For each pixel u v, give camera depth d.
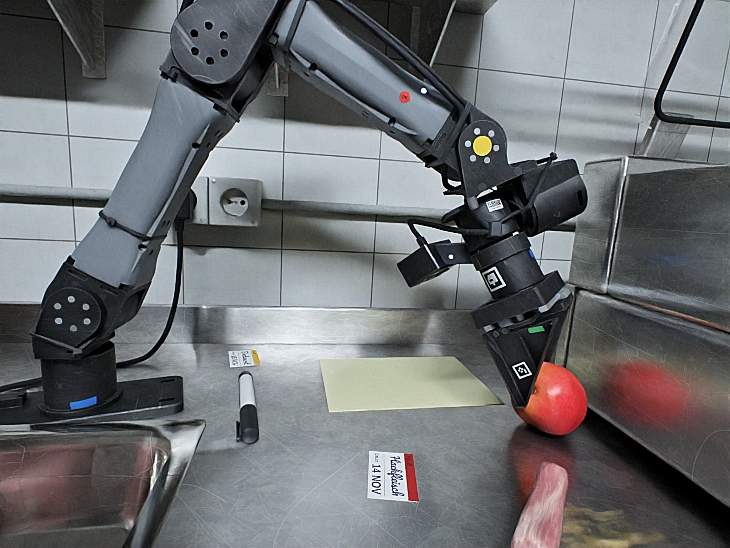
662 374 0.346
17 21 0.527
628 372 0.382
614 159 0.408
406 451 0.368
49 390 0.372
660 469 0.362
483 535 0.277
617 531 0.287
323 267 0.644
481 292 0.691
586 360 0.438
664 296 0.346
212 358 0.558
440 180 0.647
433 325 0.662
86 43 0.522
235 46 0.326
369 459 0.352
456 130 0.366
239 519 0.279
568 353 0.470
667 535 0.286
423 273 0.439
